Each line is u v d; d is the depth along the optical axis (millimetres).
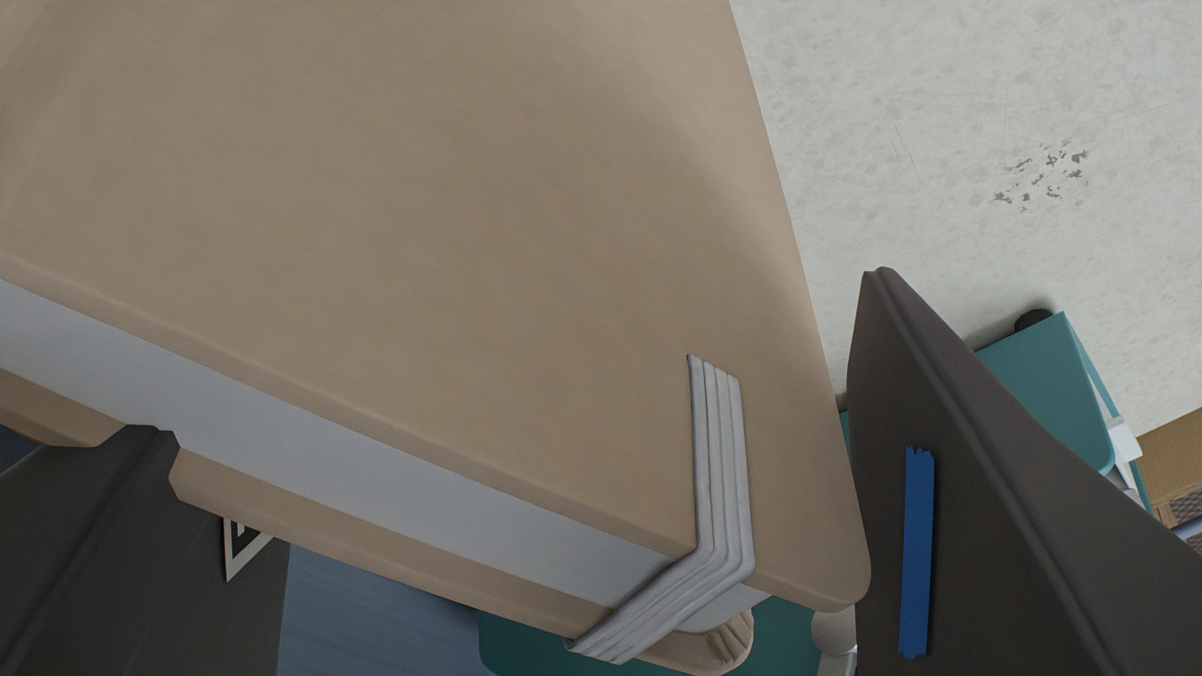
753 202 111
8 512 55
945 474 71
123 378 61
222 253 59
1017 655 57
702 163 108
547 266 79
